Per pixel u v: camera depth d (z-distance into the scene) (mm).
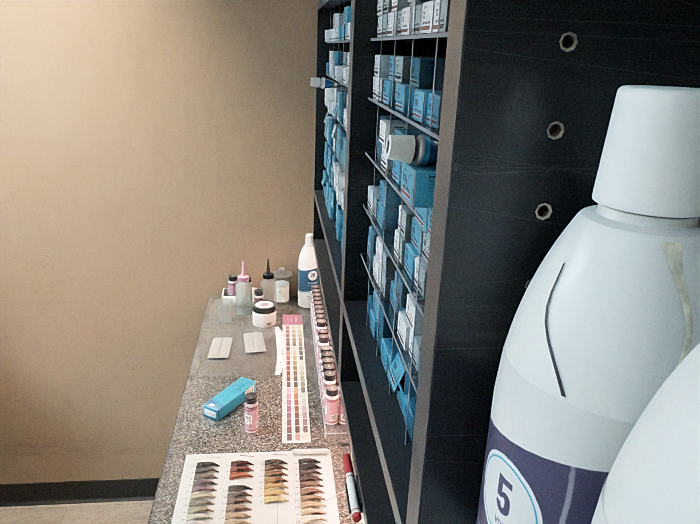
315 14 2019
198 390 1676
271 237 2252
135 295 2269
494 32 220
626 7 222
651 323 178
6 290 2210
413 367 755
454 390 267
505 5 217
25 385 2339
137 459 2498
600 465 187
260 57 2044
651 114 177
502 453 216
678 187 178
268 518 1227
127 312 2287
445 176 241
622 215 189
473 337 259
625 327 180
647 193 181
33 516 2443
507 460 213
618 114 186
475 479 284
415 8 659
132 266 2231
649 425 137
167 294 2281
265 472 1352
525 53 223
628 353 179
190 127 2093
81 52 1980
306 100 2105
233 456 1408
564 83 228
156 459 2508
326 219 1641
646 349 178
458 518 291
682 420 126
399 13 801
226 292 2285
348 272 1100
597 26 223
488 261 249
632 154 182
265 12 2000
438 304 253
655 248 180
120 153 2097
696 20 226
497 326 259
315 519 1219
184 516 1224
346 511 1258
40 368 2323
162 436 2476
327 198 1750
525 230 246
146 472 2523
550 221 246
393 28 821
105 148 2086
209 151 2126
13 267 2185
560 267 198
